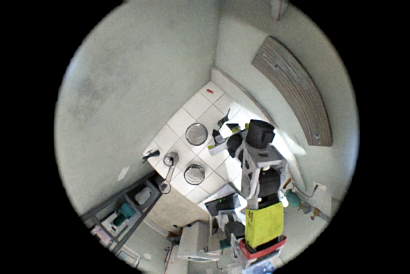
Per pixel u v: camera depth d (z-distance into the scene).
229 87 0.339
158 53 0.112
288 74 0.105
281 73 0.119
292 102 0.146
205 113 0.402
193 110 0.403
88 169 0.072
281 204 0.082
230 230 0.148
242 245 0.055
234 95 0.361
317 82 0.057
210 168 0.391
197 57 0.203
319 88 0.059
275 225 0.057
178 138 0.396
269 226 0.060
